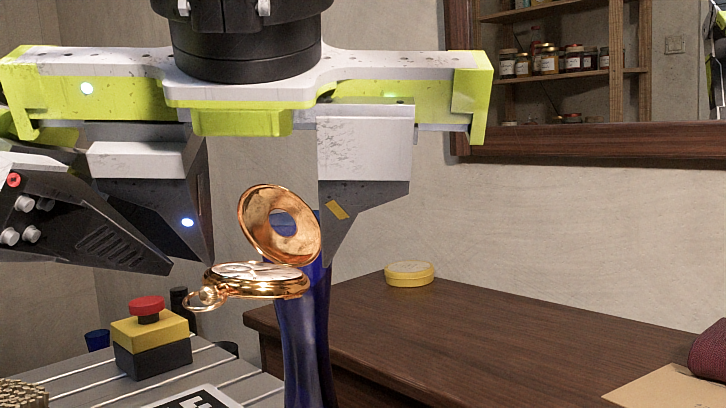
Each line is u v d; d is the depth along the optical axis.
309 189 1.261
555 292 0.851
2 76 0.227
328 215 0.259
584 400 0.558
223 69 0.208
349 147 0.234
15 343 2.337
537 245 0.861
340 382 0.741
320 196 0.250
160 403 0.616
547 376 0.611
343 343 0.734
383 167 0.239
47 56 0.232
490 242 0.924
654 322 0.750
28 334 2.365
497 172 0.894
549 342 0.694
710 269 0.692
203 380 0.663
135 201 0.252
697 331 0.713
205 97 0.211
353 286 0.967
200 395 0.627
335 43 1.127
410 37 0.984
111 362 0.741
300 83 0.213
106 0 1.948
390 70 0.228
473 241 0.949
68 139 0.297
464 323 0.772
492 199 0.909
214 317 1.700
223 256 1.602
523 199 0.867
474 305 0.838
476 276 0.955
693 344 0.581
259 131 0.216
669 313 0.735
